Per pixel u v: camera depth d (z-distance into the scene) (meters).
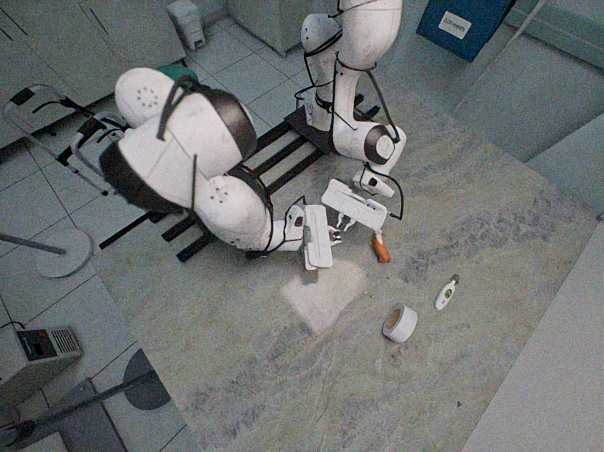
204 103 0.285
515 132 1.684
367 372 0.700
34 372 1.148
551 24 1.226
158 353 0.711
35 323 1.432
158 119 0.276
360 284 0.800
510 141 1.744
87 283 1.529
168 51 2.119
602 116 1.019
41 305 1.473
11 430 0.650
